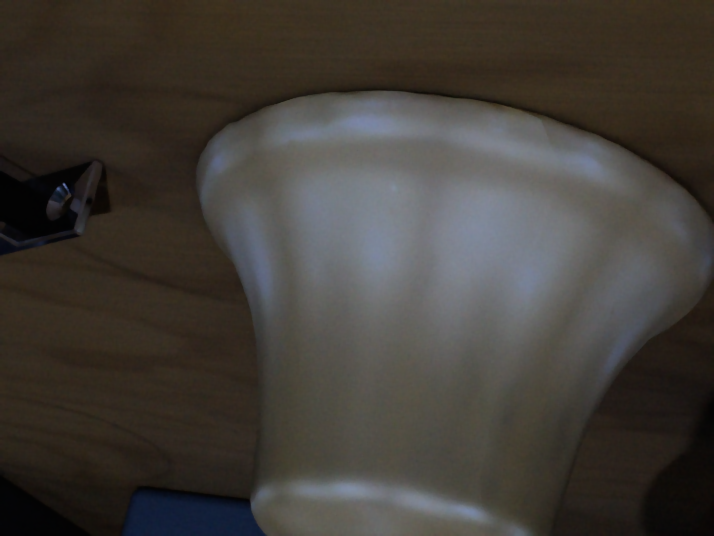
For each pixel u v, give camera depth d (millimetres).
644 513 389
